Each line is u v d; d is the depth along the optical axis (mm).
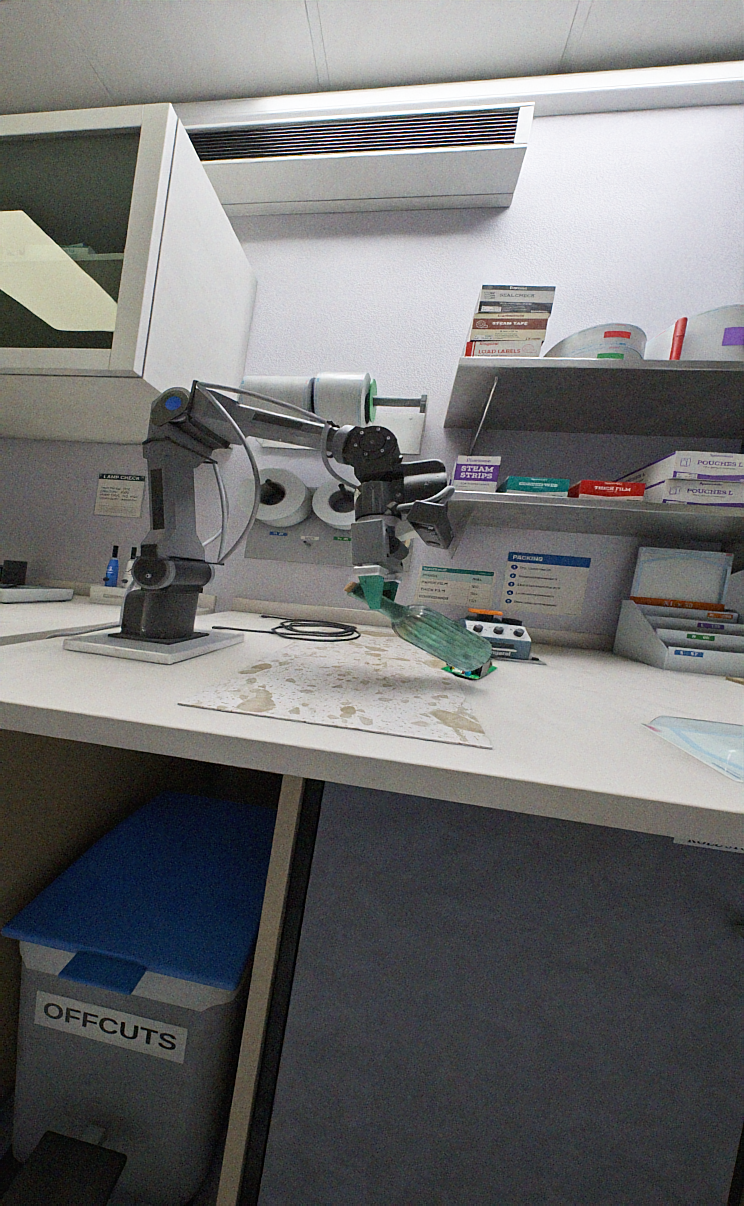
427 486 331
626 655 684
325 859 277
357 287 825
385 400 685
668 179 744
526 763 216
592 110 757
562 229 770
